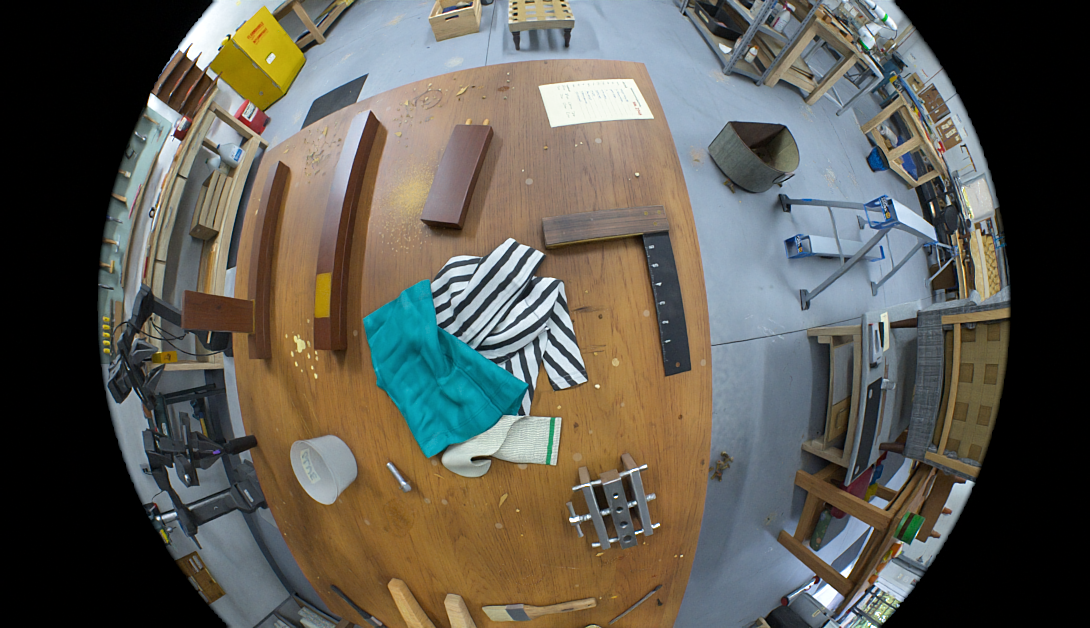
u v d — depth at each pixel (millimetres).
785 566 942
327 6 1328
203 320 193
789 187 1187
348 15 1461
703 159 1191
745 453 1056
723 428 1071
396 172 379
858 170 1232
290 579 872
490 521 331
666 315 354
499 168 378
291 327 356
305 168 384
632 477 291
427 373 345
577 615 306
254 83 895
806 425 1061
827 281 937
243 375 346
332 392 347
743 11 758
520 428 340
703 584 966
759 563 965
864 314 677
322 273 324
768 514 1011
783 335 1109
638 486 289
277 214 373
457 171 355
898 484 921
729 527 1012
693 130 1209
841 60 716
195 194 776
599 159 379
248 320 304
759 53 1148
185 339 791
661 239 359
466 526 329
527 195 373
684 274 363
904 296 1130
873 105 1415
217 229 933
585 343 355
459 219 349
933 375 346
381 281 363
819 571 504
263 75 896
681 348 351
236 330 271
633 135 384
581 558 323
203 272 889
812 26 531
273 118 1287
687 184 1176
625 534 273
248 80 805
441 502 333
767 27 740
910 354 645
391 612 294
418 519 329
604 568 321
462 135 361
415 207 373
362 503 329
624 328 357
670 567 318
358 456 338
